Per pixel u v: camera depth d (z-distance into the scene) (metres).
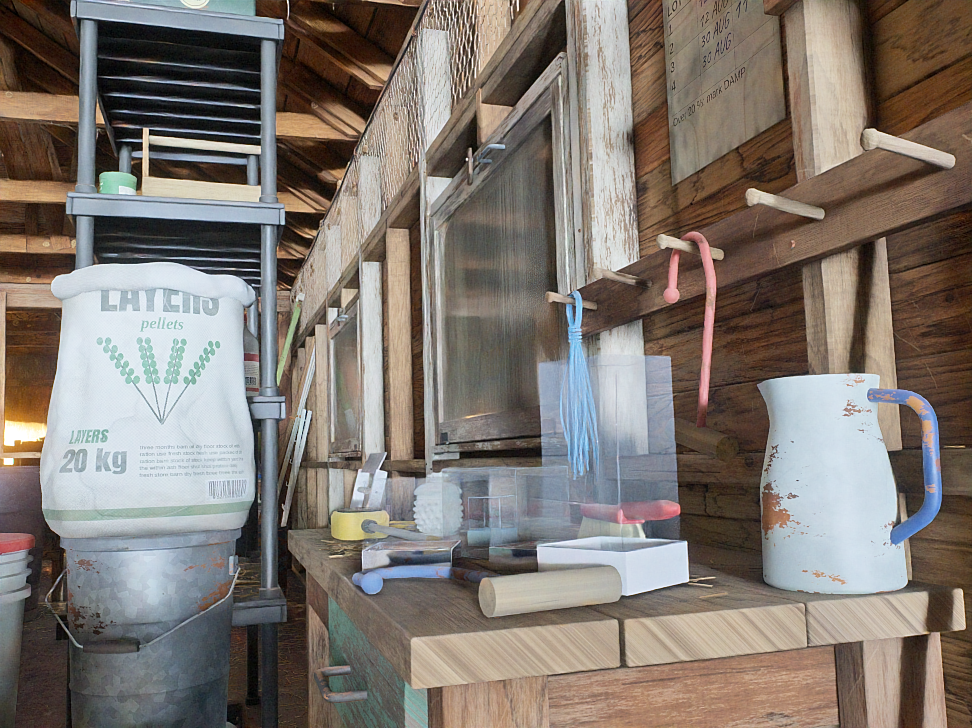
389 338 3.301
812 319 0.973
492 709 0.663
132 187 1.962
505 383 2.033
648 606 0.721
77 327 1.563
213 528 1.579
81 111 1.882
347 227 4.545
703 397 1.056
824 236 0.919
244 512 1.657
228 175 5.593
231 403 1.651
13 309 7.898
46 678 3.711
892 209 0.827
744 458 1.093
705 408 1.057
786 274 1.159
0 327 6.734
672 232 1.446
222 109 2.488
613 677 0.737
